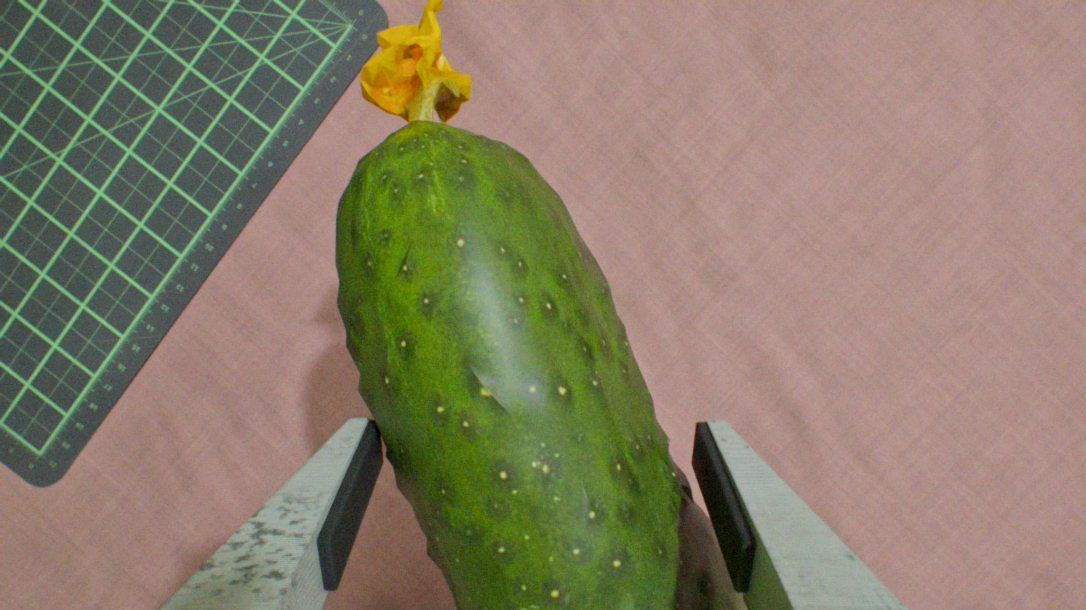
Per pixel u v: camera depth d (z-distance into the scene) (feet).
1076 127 1.030
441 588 1.104
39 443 1.089
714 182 1.047
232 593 0.267
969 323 1.056
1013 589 1.087
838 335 1.061
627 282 1.061
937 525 1.082
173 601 0.262
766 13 1.026
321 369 1.080
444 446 0.330
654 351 1.068
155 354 1.084
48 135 1.051
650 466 0.366
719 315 1.062
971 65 1.026
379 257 0.337
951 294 1.053
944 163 1.038
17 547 1.113
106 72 1.042
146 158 1.051
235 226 1.057
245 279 1.072
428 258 0.329
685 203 1.050
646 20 1.030
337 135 1.052
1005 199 1.040
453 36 1.037
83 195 1.057
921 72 1.028
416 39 0.426
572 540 0.325
